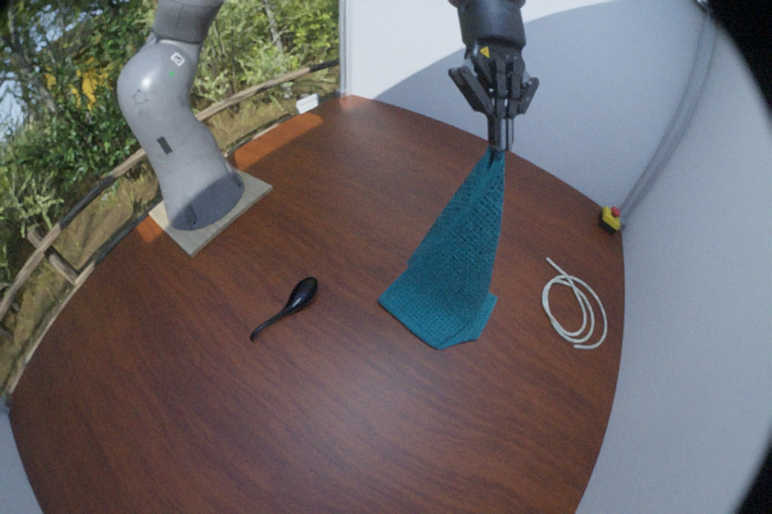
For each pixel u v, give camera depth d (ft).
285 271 1.875
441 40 2.304
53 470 0.839
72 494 0.798
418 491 1.153
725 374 0.358
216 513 1.025
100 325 1.585
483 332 1.643
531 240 2.077
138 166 7.136
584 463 1.109
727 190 0.490
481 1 0.518
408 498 1.133
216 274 1.857
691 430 0.456
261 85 4.558
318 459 1.251
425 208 2.224
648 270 1.499
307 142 2.783
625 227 2.164
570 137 2.213
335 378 1.497
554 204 2.369
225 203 2.060
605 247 2.087
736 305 0.389
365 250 1.977
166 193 1.803
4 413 0.833
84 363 1.400
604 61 1.323
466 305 1.520
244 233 2.064
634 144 1.665
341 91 3.408
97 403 1.259
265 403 1.404
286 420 1.360
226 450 1.240
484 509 1.060
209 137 1.728
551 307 1.733
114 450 1.110
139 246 2.012
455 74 0.716
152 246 2.008
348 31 2.703
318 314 1.707
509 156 2.799
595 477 0.999
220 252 1.964
